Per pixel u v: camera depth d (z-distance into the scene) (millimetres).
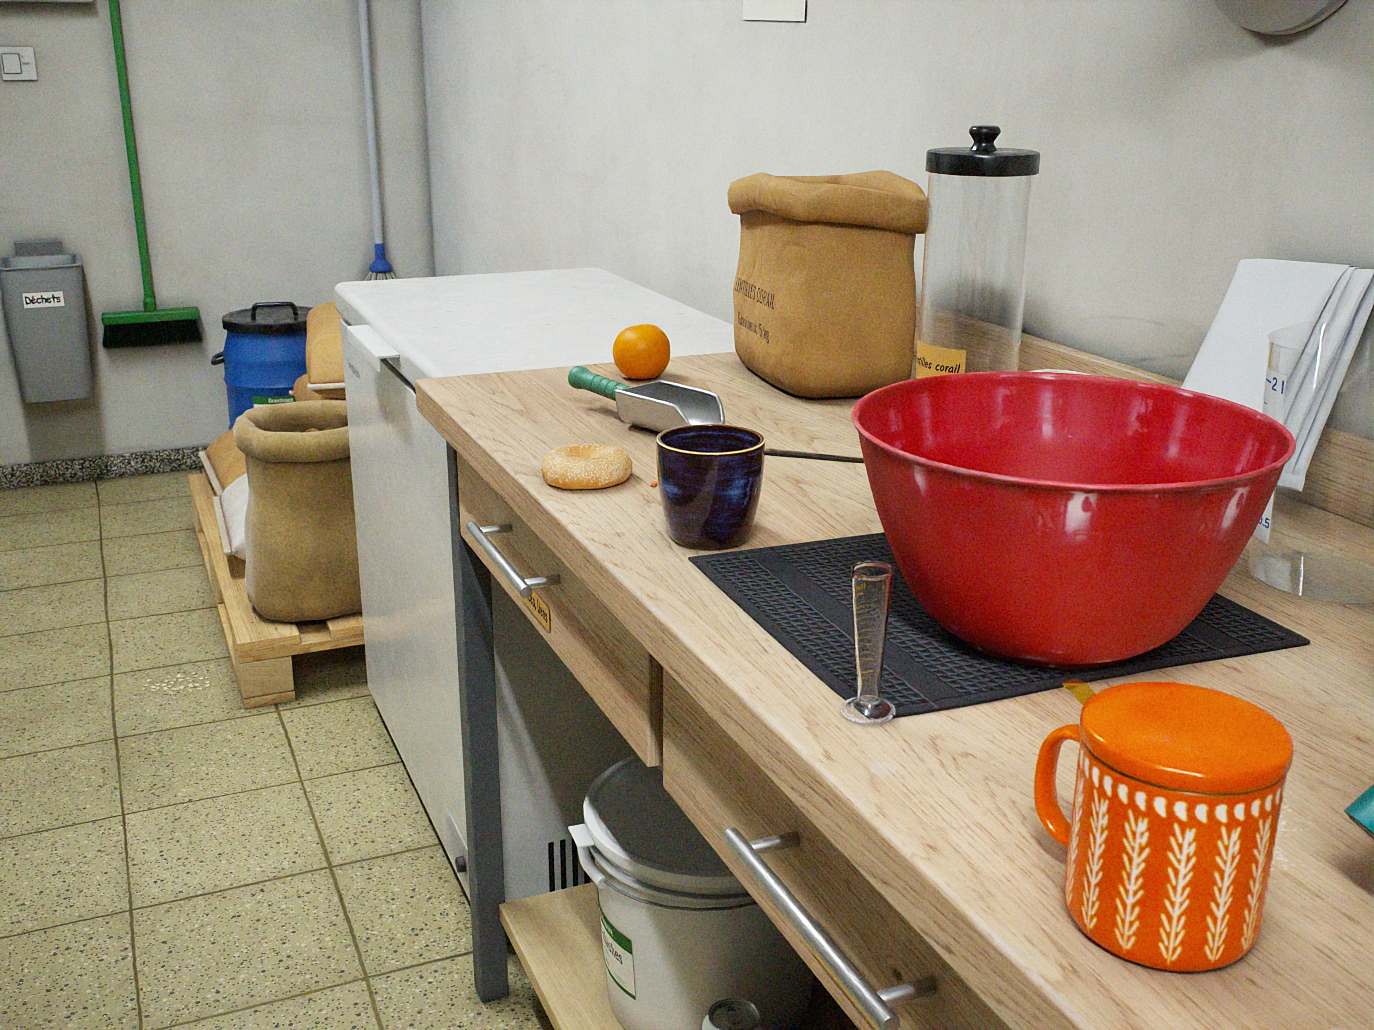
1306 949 628
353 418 2508
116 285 4039
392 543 2297
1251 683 889
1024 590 838
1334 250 1210
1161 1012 586
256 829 2334
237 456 3454
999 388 1047
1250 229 1294
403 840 2305
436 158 4184
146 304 4036
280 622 2803
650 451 1382
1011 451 1051
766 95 2158
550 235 3249
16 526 3769
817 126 2022
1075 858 632
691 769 1056
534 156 3288
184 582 3390
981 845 707
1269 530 1031
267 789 2458
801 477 1303
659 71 2534
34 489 4078
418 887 2177
